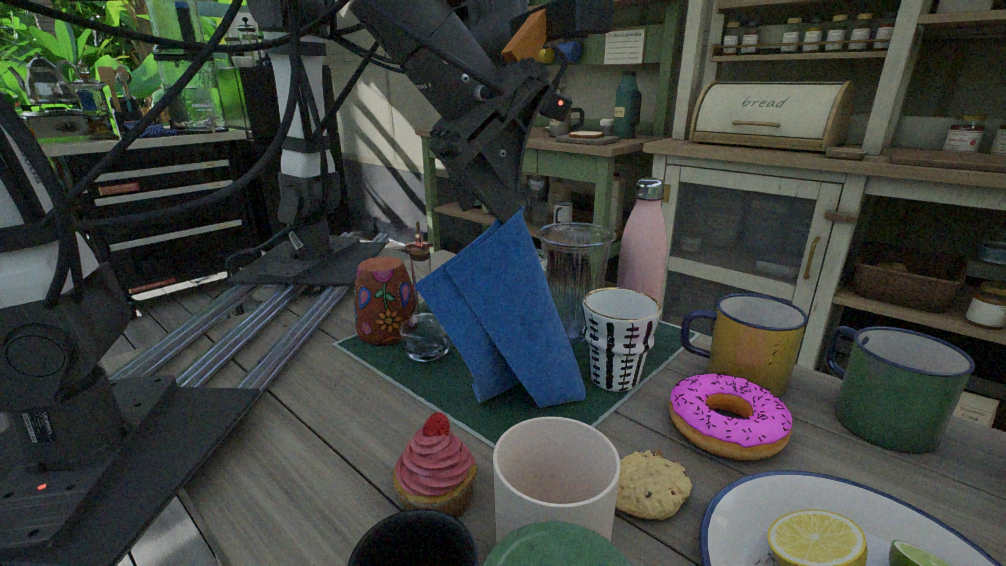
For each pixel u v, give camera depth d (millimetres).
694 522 374
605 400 513
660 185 565
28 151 278
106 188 2240
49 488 362
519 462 353
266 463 435
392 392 531
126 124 2382
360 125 3500
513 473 352
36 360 335
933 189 1211
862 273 1383
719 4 1620
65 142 2127
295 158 736
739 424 425
